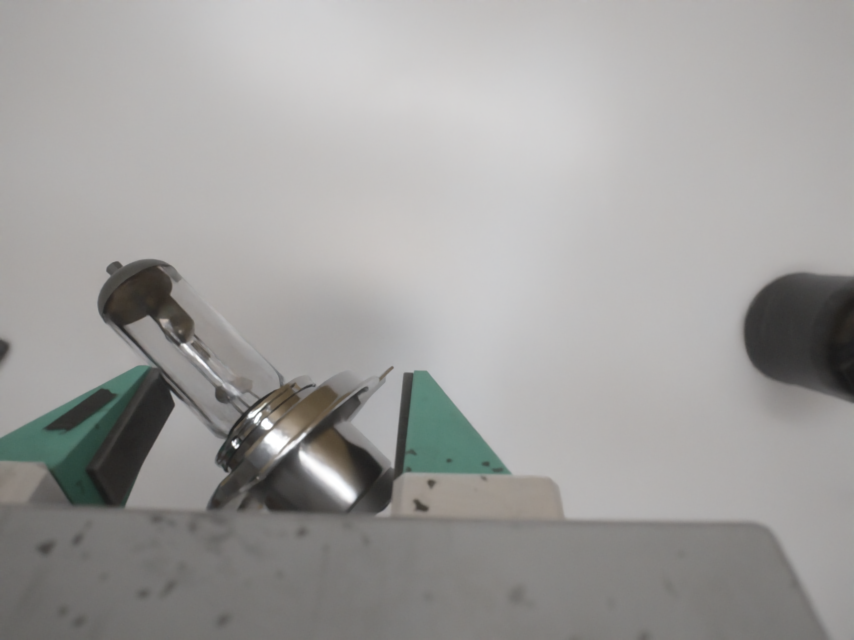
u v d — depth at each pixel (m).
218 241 0.293
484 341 0.309
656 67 0.299
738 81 0.303
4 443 0.083
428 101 0.293
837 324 0.254
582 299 0.310
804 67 0.305
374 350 0.305
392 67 0.290
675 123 0.303
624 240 0.308
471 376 0.310
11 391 0.293
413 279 0.302
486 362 0.310
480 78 0.294
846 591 0.342
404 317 0.304
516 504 0.069
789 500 0.332
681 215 0.309
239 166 0.290
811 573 0.339
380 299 0.302
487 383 0.311
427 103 0.293
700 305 0.315
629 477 0.323
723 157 0.307
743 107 0.305
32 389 0.294
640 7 0.295
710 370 0.320
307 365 0.303
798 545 0.336
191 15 0.280
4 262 0.286
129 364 0.296
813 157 0.311
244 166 0.290
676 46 0.299
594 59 0.297
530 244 0.305
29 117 0.279
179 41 0.281
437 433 0.086
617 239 0.308
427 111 0.293
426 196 0.298
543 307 0.309
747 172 0.309
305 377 0.106
